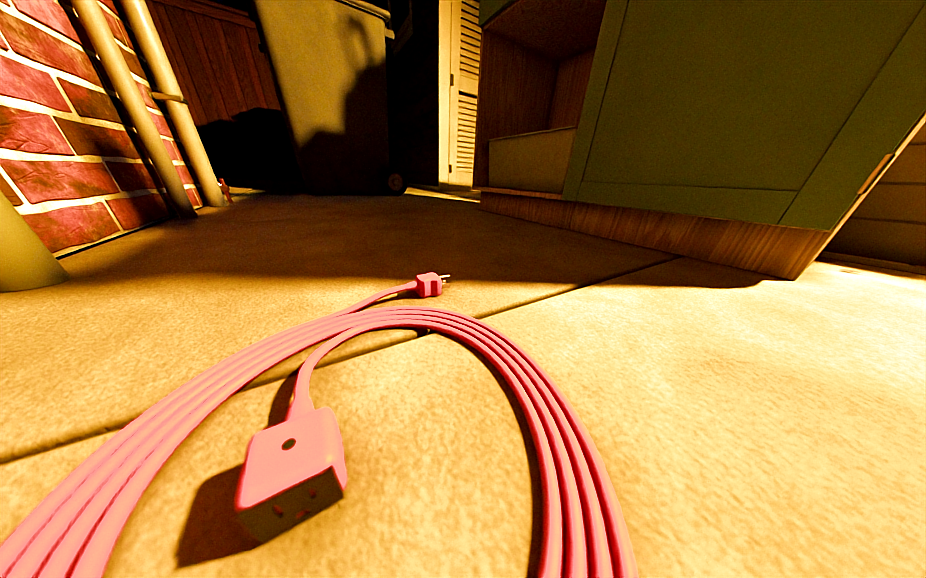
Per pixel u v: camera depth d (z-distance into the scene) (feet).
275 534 0.334
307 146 4.777
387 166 5.778
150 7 8.131
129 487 0.368
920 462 0.489
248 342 0.728
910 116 0.988
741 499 0.415
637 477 0.439
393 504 0.386
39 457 0.422
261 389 0.574
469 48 7.563
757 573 0.335
